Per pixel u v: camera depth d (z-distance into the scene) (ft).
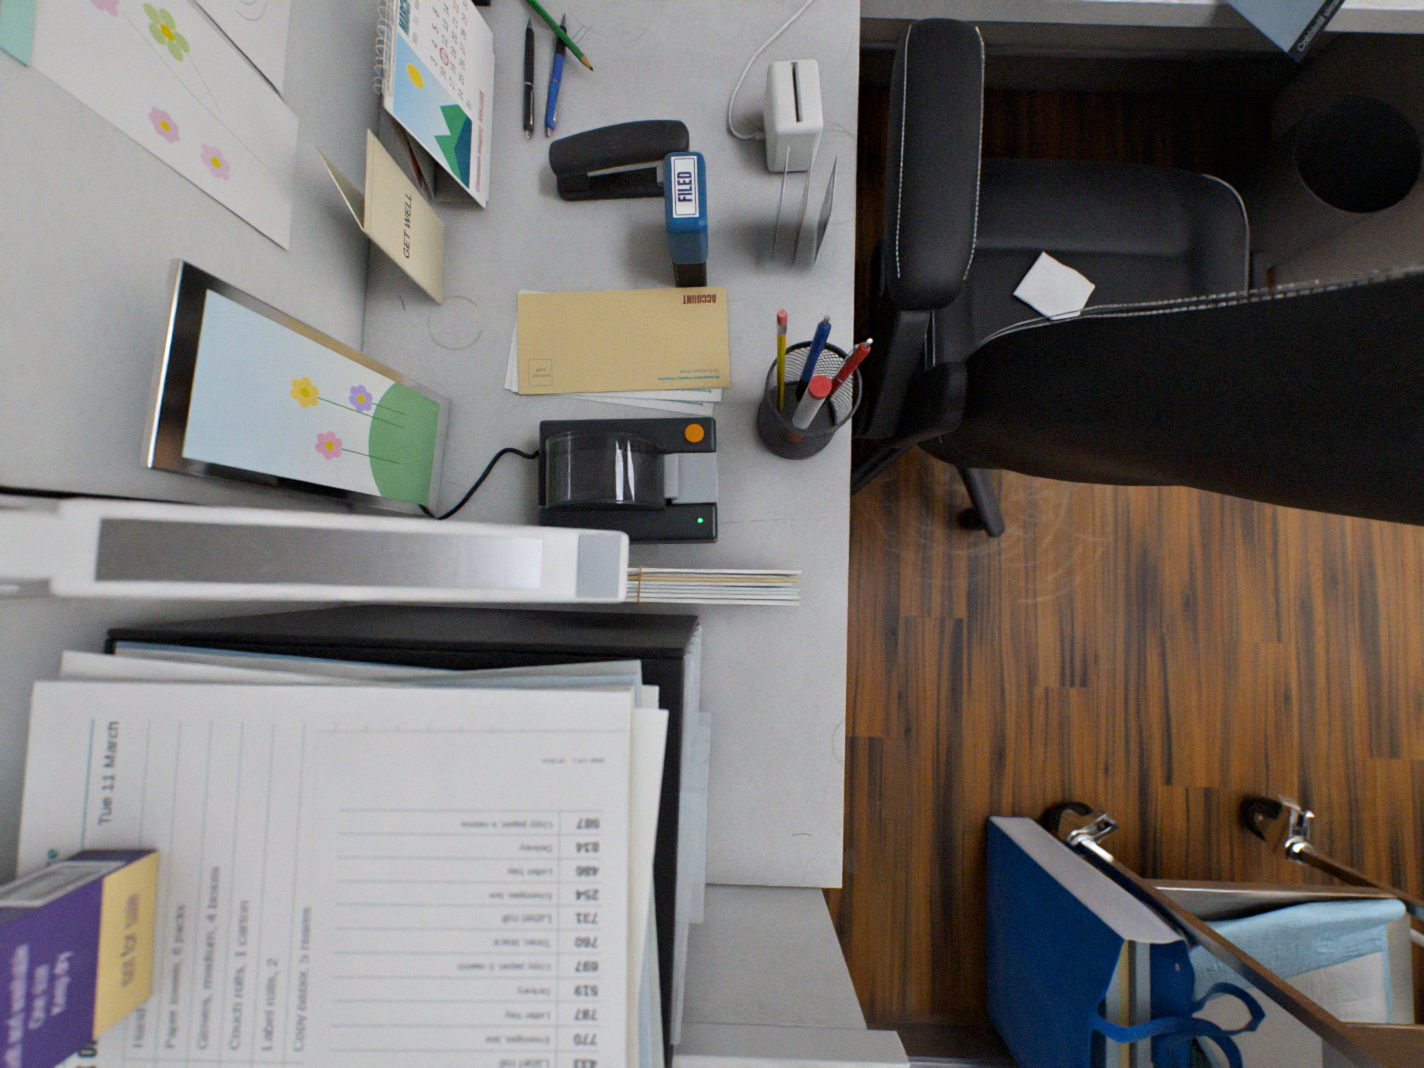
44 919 0.634
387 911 0.758
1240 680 3.985
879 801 3.943
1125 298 2.321
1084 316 1.243
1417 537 4.045
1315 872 3.903
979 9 1.818
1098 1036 2.822
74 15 0.941
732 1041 1.080
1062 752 3.959
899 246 1.588
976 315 2.329
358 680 0.804
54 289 0.929
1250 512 4.059
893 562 4.046
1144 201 2.338
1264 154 3.453
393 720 0.775
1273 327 0.823
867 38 3.931
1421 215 3.294
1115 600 4.024
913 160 1.560
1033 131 4.243
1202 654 3.998
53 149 0.921
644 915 0.782
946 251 1.570
